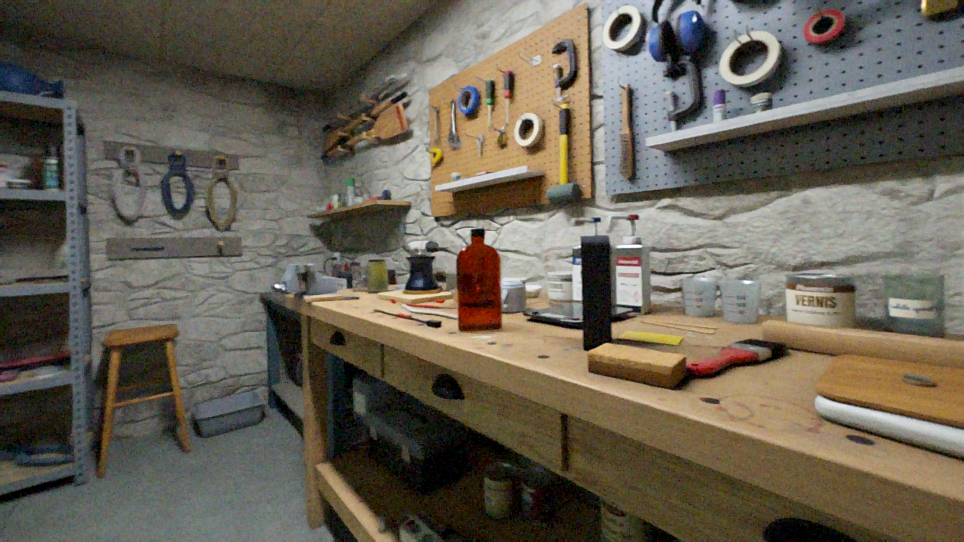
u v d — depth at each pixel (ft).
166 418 7.875
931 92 2.193
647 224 3.723
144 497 5.701
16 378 5.856
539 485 3.832
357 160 8.661
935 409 1.108
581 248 2.118
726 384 1.601
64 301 6.987
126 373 7.501
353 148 8.738
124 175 7.514
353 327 3.455
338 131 8.555
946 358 1.660
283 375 9.259
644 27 3.621
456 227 5.987
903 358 1.756
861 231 2.616
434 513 4.025
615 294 3.370
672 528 1.563
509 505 3.940
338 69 8.550
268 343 8.780
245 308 8.776
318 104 9.843
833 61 2.643
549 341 2.367
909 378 1.304
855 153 2.572
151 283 7.750
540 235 4.727
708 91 3.226
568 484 4.495
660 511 1.598
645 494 1.645
